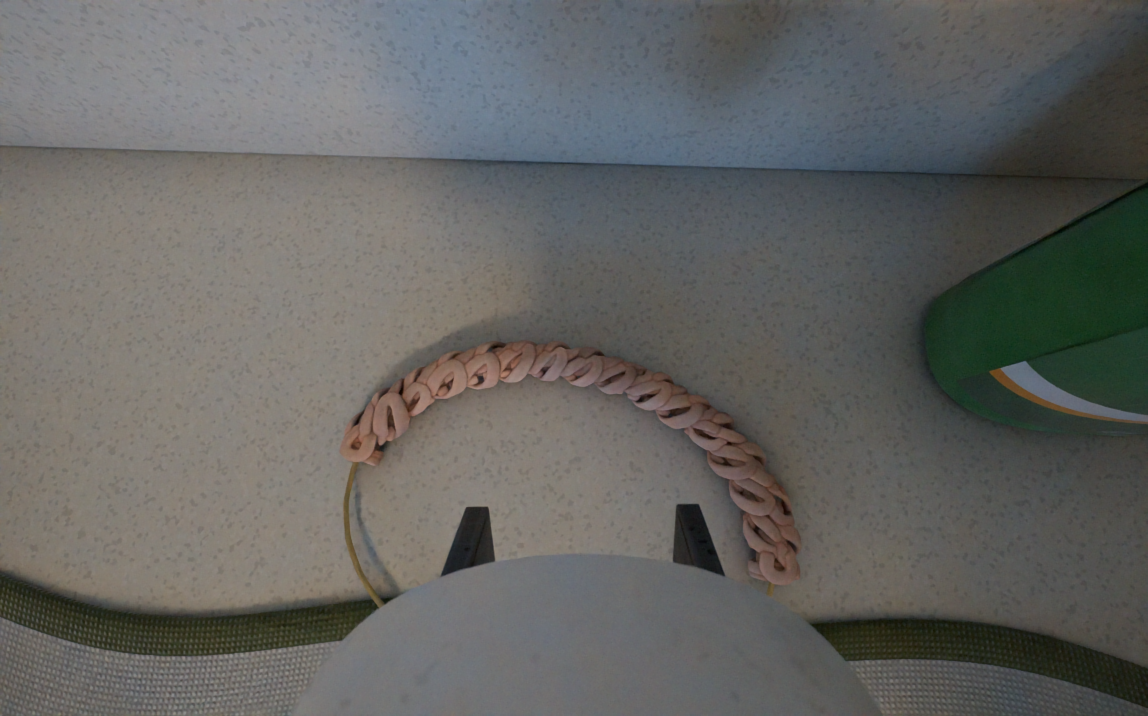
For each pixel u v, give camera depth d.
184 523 0.138
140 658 0.127
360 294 0.156
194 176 0.171
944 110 0.135
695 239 0.158
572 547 0.133
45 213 0.169
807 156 0.156
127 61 0.135
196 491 0.140
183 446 0.144
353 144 0.164
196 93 0.145
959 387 0.132
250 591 0.132
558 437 0.142
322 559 0.134
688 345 0.148
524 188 0.166
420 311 0.154
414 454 0.141
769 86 0.130
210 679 0.125
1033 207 0.158
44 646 0.129
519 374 0.138
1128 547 0.129
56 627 0.130
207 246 0.163
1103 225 0.095
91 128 0.164
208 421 0.146
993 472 0.135
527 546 0.133
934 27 0.112
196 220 0.166
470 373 0.138
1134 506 0.131
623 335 0.150
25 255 0.164
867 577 0.129
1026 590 0.127
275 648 0.127
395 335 0.152
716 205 0.162
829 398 0.142
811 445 0.139
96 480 0.142
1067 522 0.131
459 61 0.128
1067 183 0.160
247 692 0.124
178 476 0.142
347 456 0.132
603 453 0.140
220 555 0.135
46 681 0.126
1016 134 0.142
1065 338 0.101
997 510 0.132
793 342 0.147
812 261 0.155
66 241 0.166
